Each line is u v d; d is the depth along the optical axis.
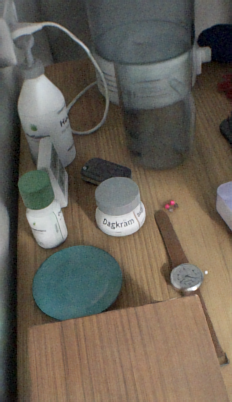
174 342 0.403
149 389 0.381
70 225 0.621
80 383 0.391
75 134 0.737
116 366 0.396
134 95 0.563
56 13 1.732
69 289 0.553
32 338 0.423
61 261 0.573
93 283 0.554
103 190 0.579
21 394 0.490
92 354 0.406
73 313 0.527
